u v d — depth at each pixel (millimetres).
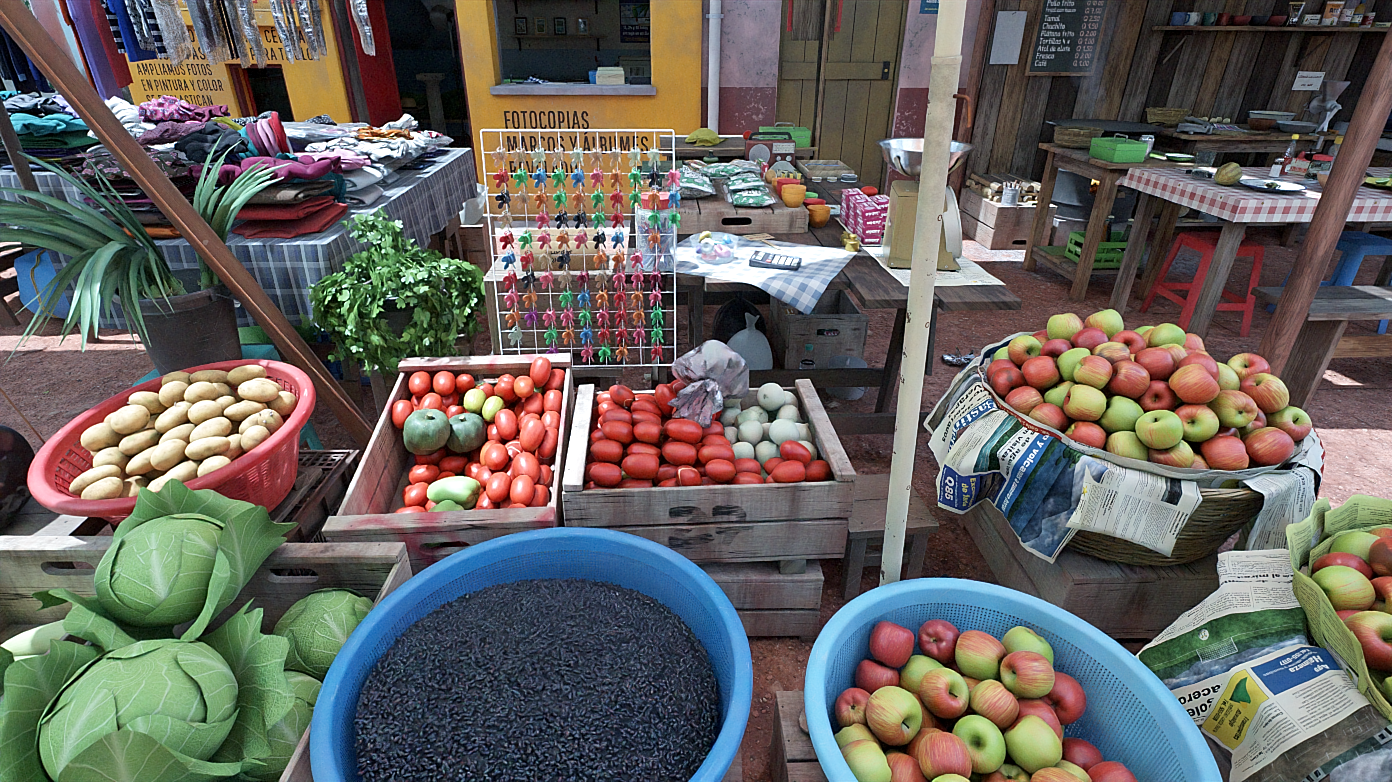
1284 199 2724
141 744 845
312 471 1757
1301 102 4994
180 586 1108
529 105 4951
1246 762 1014
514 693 1044
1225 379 1434
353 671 1095
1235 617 1119
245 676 1062
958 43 844
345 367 2430
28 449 1511
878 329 3443
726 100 5031
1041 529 1467
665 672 1134
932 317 2178
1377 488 2268
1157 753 1031
